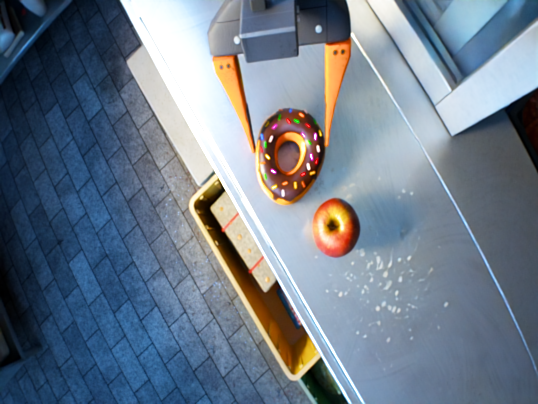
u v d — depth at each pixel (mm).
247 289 935
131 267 1300
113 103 1351
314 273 391
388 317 387
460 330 386
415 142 403
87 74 1361
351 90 408
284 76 409
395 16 380
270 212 396
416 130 404
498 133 405
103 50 1369
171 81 425
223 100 406
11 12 1122
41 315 1282
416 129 404
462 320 387
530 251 393
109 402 1258
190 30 413
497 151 403
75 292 1291
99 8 1385
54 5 1152
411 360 383
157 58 427
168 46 412
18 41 1136
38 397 1255
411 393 380
